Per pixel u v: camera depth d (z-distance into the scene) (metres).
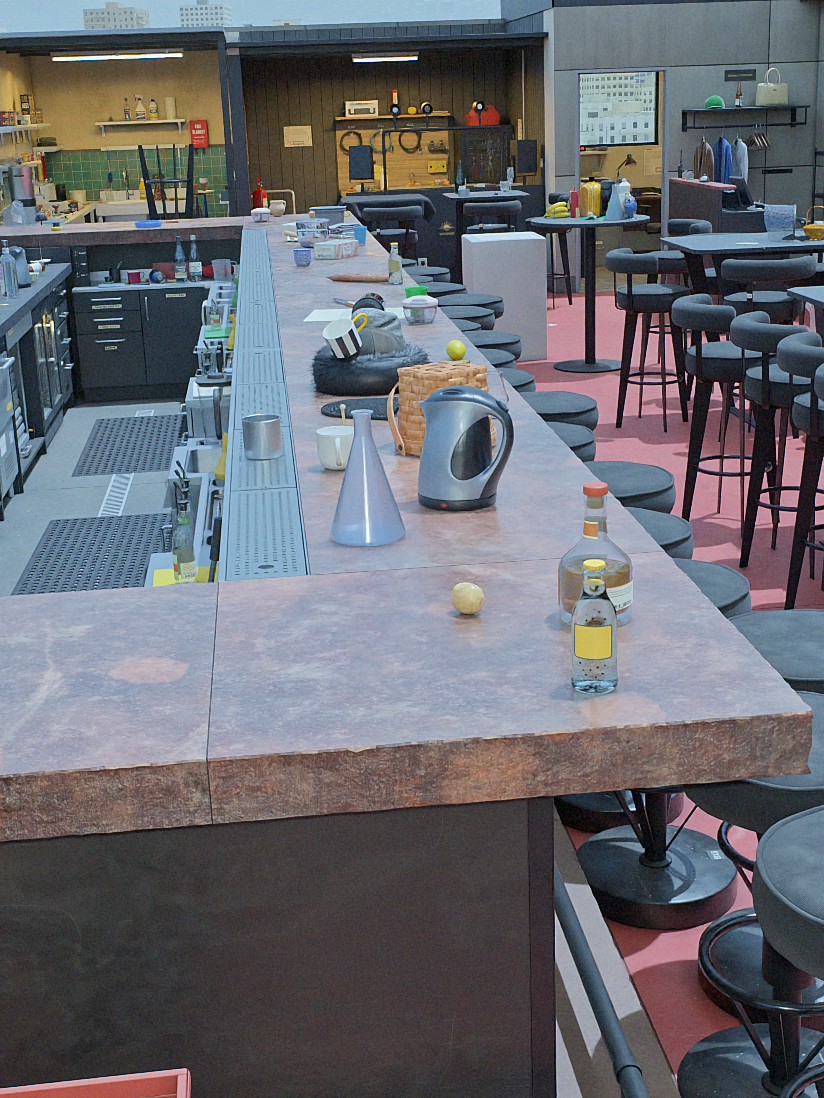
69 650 2.130
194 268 9.534
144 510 7.085
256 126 16.087
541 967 2.214
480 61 16.153
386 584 2.368
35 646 2.151
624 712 1.847
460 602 2.200
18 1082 2.174
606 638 1.881
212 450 4.944
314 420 3.611
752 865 2.974
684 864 3.524
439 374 3.159
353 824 2.114
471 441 2.739
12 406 7.315
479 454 2.754
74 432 8.865
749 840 3.774
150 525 6.807
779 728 1.836
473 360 4.353
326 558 2.515
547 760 1.812
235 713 1.887
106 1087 1.802
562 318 12.652
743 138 14.010
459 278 13.476
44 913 2.100
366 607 2.264
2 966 2.117
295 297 5.914
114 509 7.126
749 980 3.057
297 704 1.908
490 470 2.760
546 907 2.185
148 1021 2.169
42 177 15.159
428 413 2.773
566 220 10.008
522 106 15.362
